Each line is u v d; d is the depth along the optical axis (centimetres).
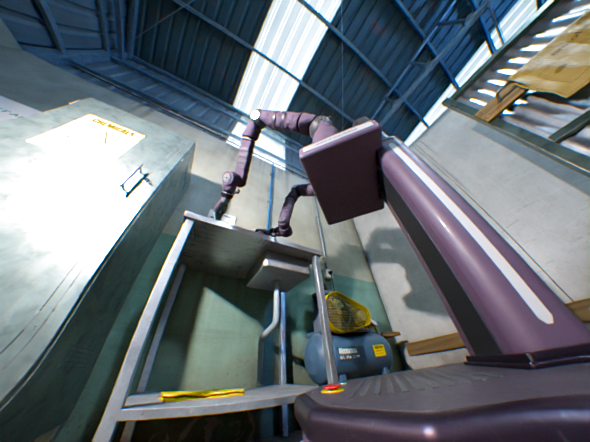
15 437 33.1
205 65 271.3
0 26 112.8
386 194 70.4
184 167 108.6
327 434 17.7
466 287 33.3
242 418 74.9
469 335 36.2
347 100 348.1
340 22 265.3
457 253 34.6
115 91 174.7
